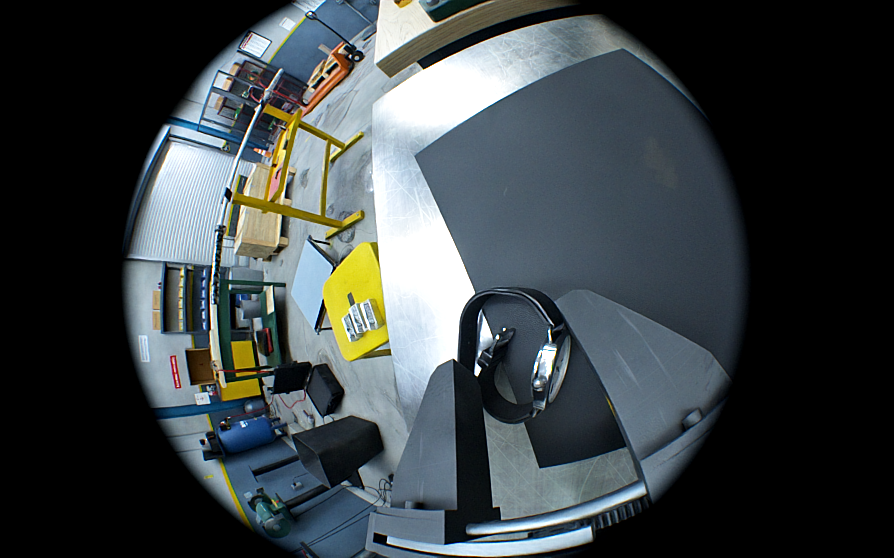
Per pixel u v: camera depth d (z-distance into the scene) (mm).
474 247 135
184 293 2039
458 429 74
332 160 1902
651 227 81
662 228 77
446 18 173
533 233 117
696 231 64
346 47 1823
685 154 63
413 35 203
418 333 158
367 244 557
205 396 2109
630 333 53
